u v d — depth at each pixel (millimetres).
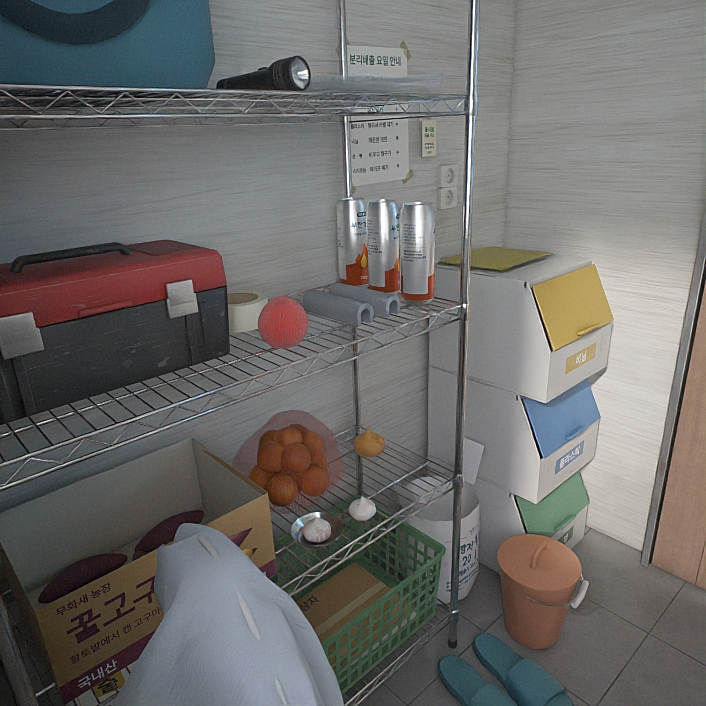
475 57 963
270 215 1204
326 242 1325
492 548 1675
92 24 591
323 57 1198
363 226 1211
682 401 1491
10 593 1026
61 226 936
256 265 1211
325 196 1291
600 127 1503
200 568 559
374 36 1274
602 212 1559
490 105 1609
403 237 1088
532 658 1412
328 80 1220
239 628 502
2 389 685
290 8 1119
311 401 1417
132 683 531
